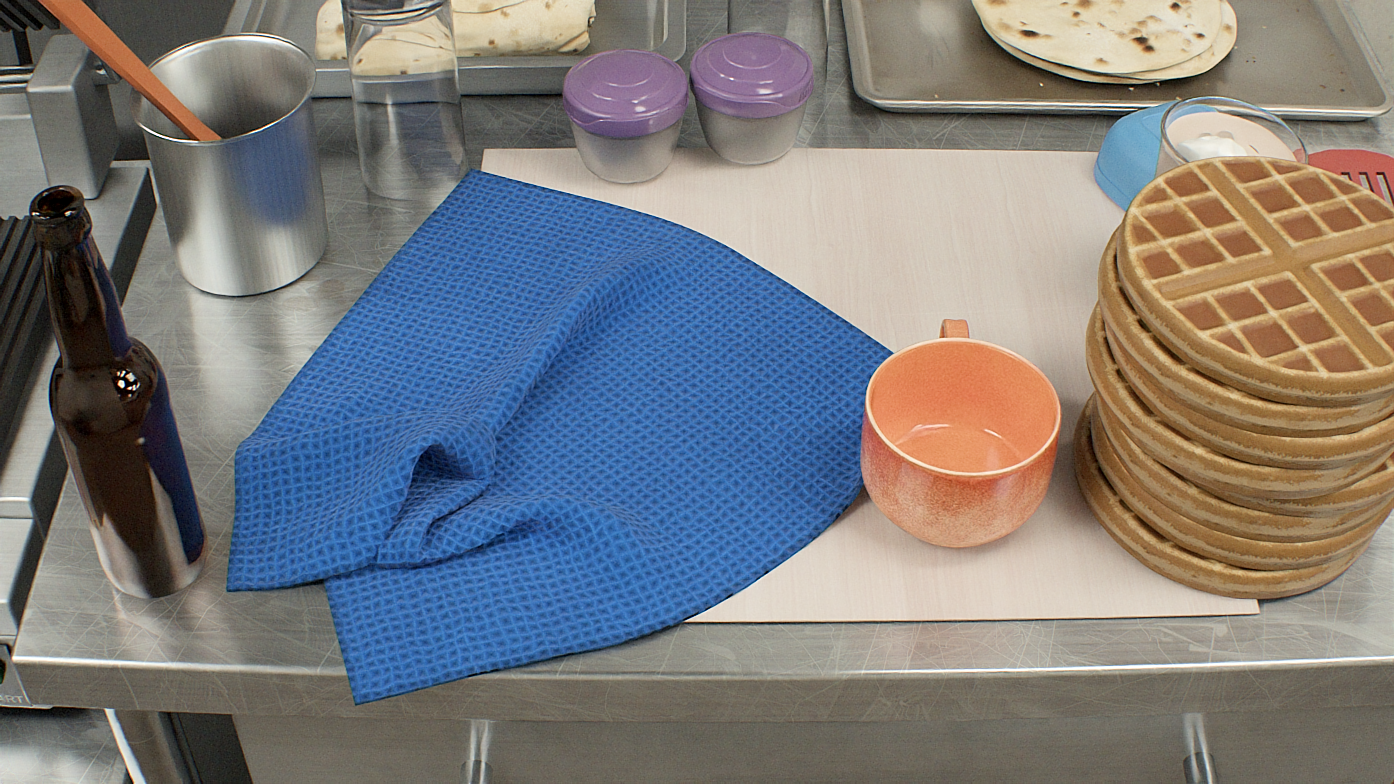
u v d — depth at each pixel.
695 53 1.166
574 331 1.047
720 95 1.133
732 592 0.918
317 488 0.958
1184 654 0.891
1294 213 0.909
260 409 1.021
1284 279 0.872
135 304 1.088
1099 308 0.935
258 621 0.907
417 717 0.909
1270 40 1.307
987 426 0.982
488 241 1.122
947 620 0.910
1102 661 0.889
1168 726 0.958
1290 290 0.866
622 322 1.066
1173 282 0.866
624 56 1.145
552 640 0.896
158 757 0.993
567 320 1.033
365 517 0.926
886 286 1.095
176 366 1.047
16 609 1.067
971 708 0.903
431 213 1.151
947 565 0.933
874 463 0.917
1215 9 1.288
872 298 1.087
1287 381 0.822
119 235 1.291
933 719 0.909
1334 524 0.886
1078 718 0.951
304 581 0.920
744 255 1.116
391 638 0.897
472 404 0.999
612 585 0.918
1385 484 0.877
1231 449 0.852
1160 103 1.213
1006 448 0.974
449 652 0.891
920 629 0.906
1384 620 0.904
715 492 0.968
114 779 1.110
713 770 0.980
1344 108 1.214
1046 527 0.952
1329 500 0.870
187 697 0.901
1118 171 1.146
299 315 1.080
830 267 1.108
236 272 1.077
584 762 0.976
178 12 1.533
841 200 1.156
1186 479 0.899
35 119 1.269
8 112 1.320
